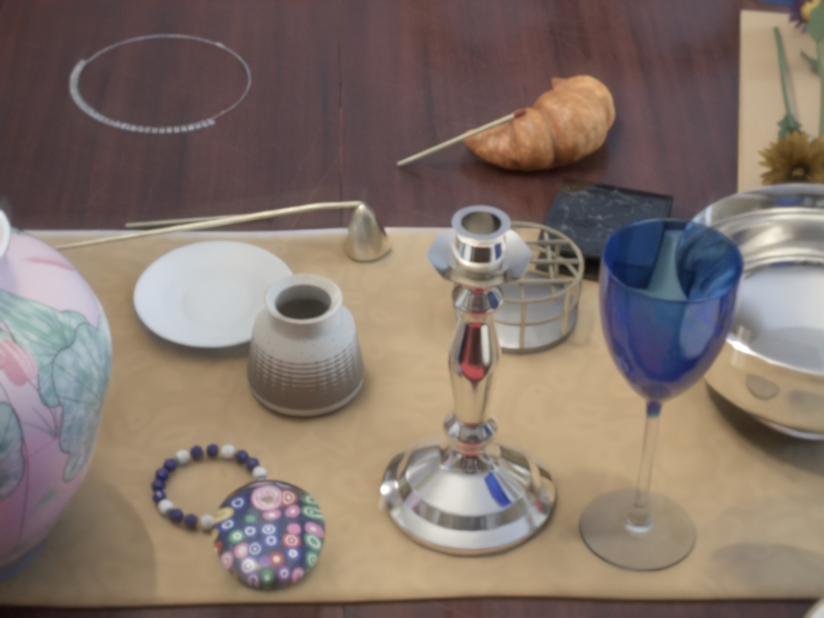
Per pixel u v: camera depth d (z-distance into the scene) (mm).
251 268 1326
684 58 1584
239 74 1554
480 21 1628
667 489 1172
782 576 1114
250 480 1173
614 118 1510
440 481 1133
